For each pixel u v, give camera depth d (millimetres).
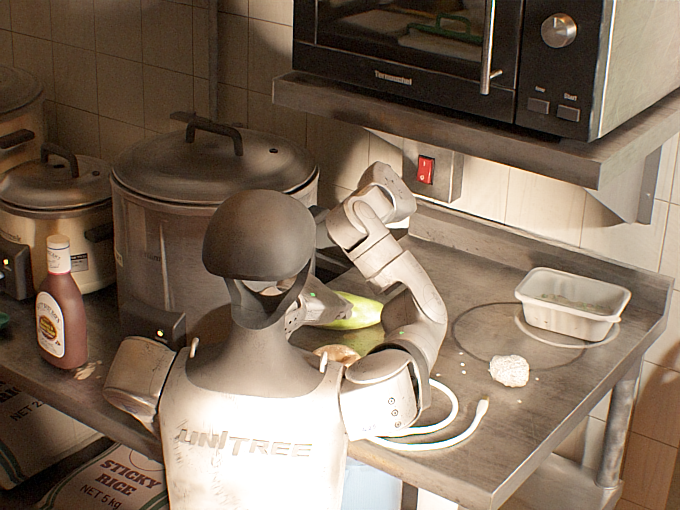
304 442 1227
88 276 2246
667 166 1872
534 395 1688
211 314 1979
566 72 1462
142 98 2545
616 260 1973
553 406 1662
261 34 2282
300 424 1221
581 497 2052
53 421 2578
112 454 2539
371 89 1701
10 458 2477
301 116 2295
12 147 2415
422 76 1594
